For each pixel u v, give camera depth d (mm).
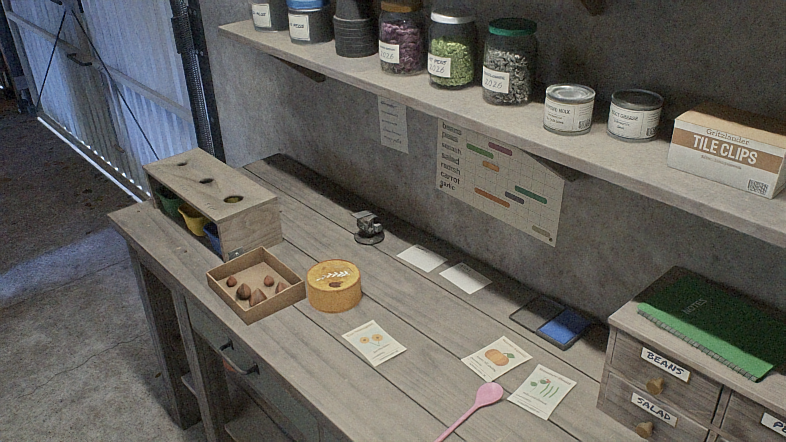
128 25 2926
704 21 1038
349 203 1886
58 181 3855
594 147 1042
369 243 1696
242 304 1494
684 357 1020
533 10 1267
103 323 2742
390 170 1790
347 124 1863
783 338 1033
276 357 1349
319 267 1513
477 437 1164
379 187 1857
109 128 3681
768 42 980
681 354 1025
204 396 1881
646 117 1029
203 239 1739
